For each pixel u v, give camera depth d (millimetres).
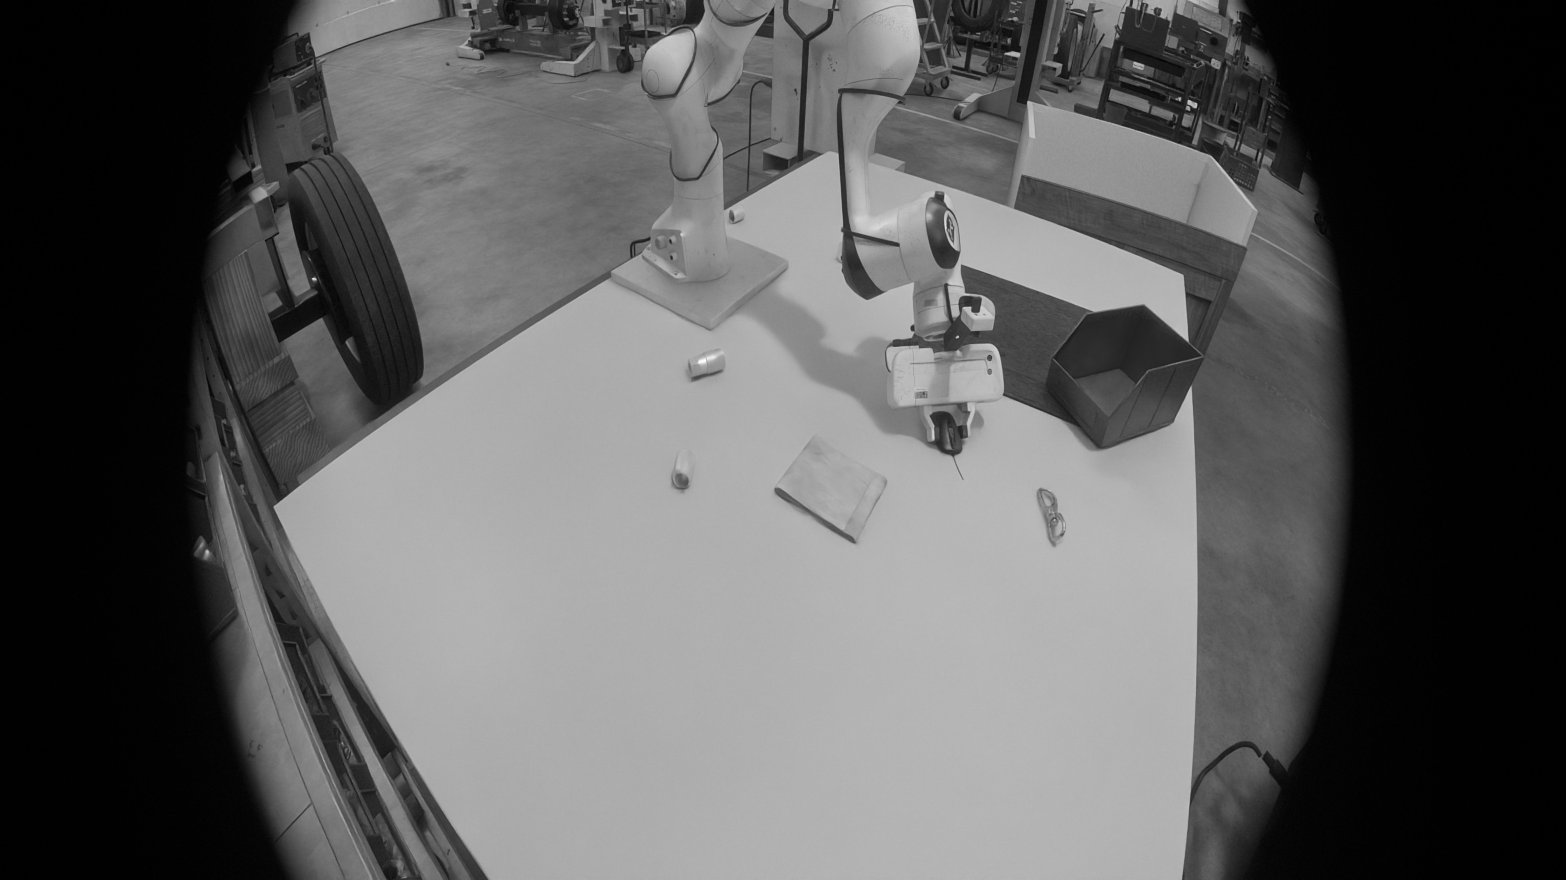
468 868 1065
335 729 792
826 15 2018
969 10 10045
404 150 4483
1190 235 1561
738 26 879
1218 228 1693
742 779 523
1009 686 595
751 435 865
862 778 527
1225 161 5312
